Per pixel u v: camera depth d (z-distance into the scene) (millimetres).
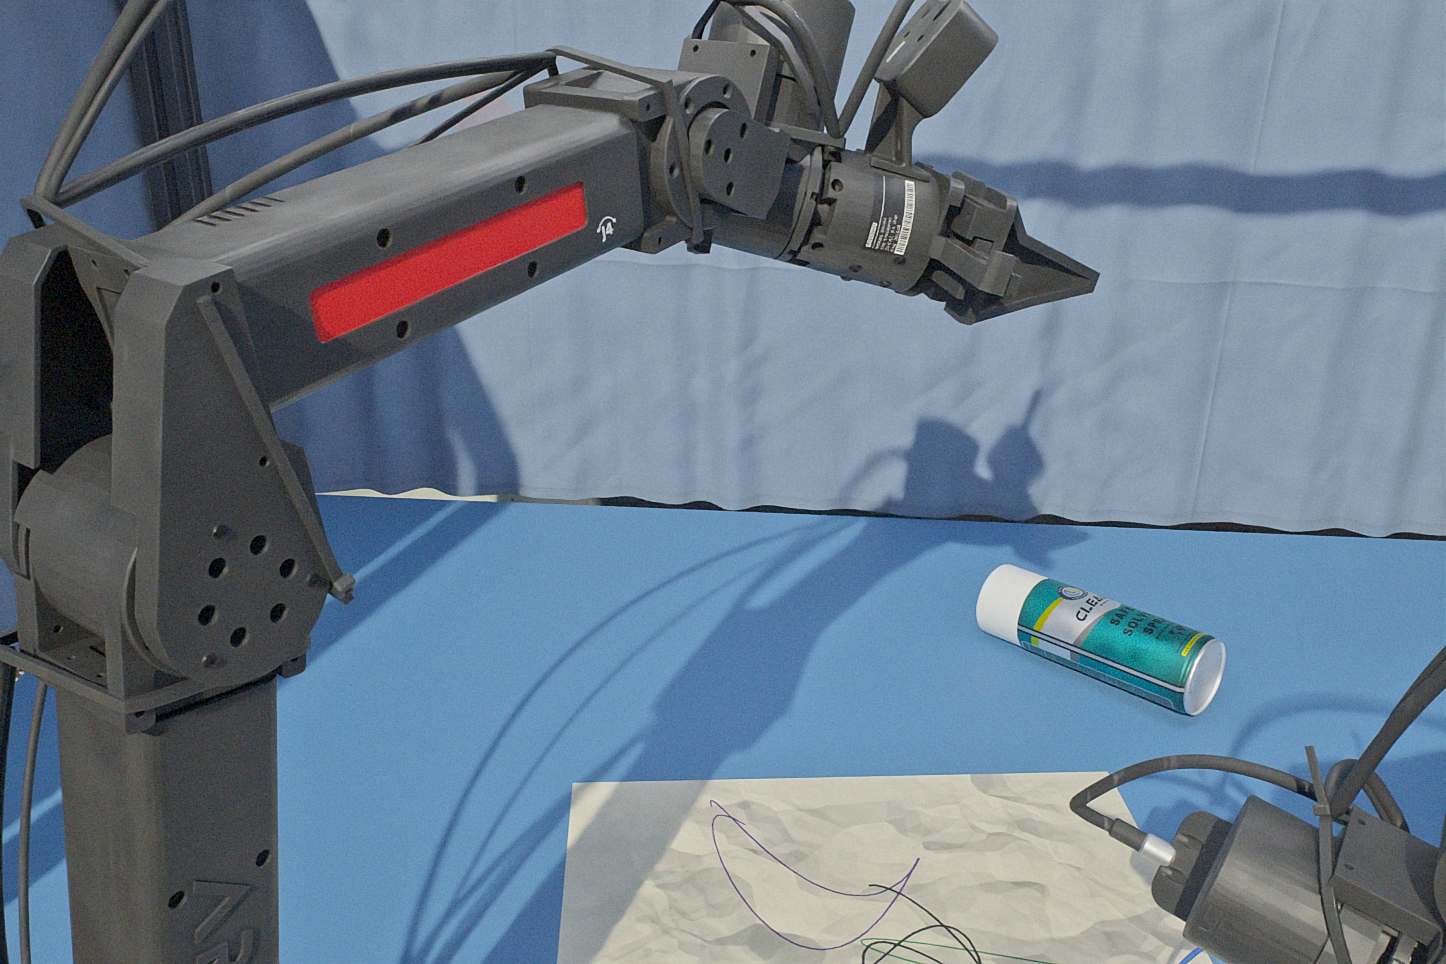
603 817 838
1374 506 1249
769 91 536
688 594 1123
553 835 821
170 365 320
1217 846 549
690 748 911
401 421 1285
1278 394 1222
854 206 565
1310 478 1245
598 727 933
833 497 1290
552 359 1246
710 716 949
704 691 980
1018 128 1136
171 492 329
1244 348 1211
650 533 1235
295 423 1283
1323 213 1148
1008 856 810
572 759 897
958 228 578
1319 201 1145
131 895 380
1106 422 1239
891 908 765
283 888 771
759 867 796
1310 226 1155
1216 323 1199
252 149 1176
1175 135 1130
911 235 574
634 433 1284
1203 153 1129
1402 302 1177
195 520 337
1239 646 1058
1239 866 465
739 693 979
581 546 1206
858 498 1291
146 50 1104
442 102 499
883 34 526
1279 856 464
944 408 1236
